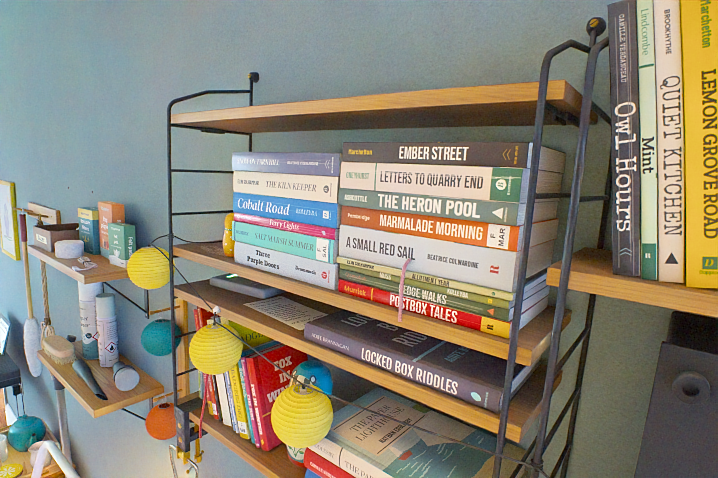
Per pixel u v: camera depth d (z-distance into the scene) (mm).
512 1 481
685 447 294
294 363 685
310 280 510
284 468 594
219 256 638
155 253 685
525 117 410
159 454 1208
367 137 630
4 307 2366
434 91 375
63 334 1677
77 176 1400
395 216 428
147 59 1025
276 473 583
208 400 711
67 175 1463
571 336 477
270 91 754
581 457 482
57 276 1649
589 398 471
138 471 1326
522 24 476
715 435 283
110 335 1207
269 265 555
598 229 449
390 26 586
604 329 455
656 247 294
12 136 1900
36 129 1651
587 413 473
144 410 1241
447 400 398
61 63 1408
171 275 698
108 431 1461
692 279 281
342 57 644
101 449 1533
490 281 371
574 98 337
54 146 1526
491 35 500
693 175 275
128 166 1144
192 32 891
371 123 535
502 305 364
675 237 287
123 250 1025
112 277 993
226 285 706
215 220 902
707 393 271
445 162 383
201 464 1053
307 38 686
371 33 607
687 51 270
